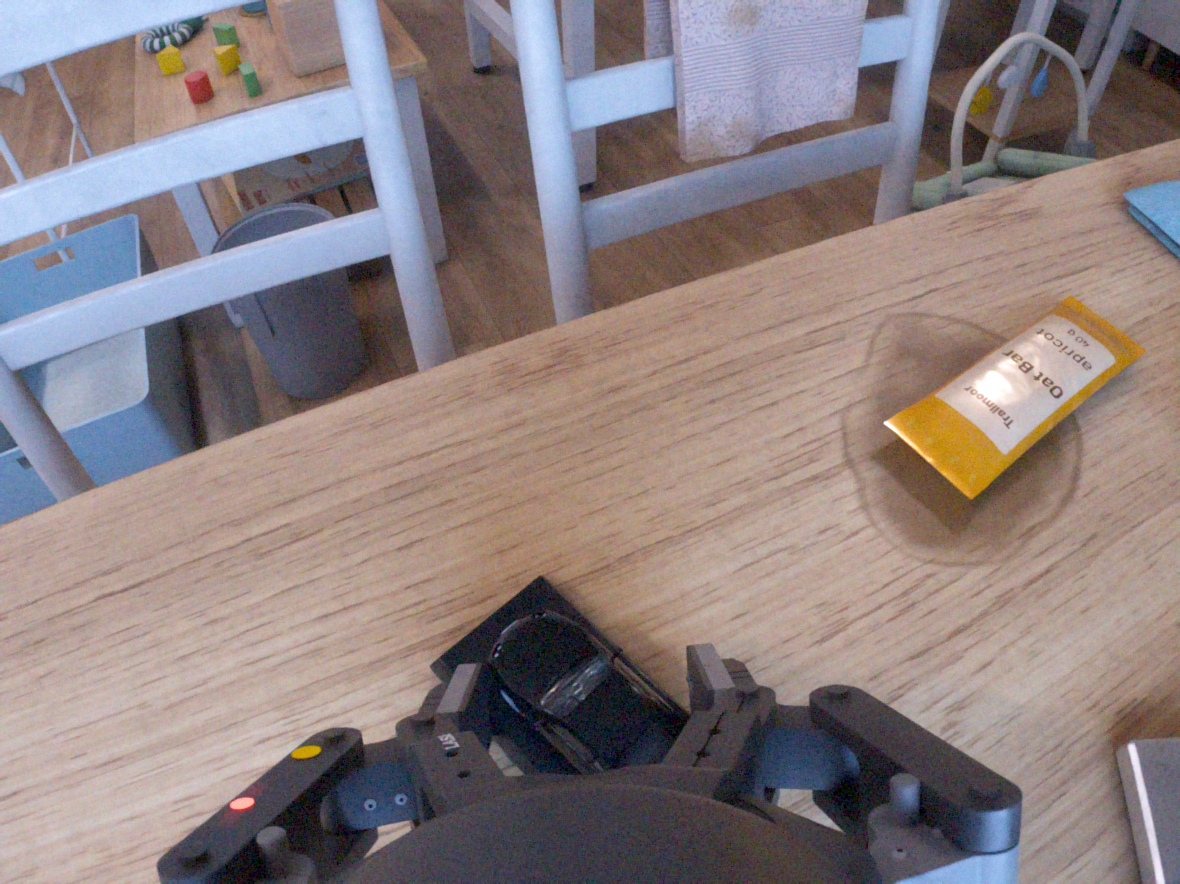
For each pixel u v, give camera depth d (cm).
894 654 22.2
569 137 49.5
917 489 25.9
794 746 15.4
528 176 168.3
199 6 41.4
